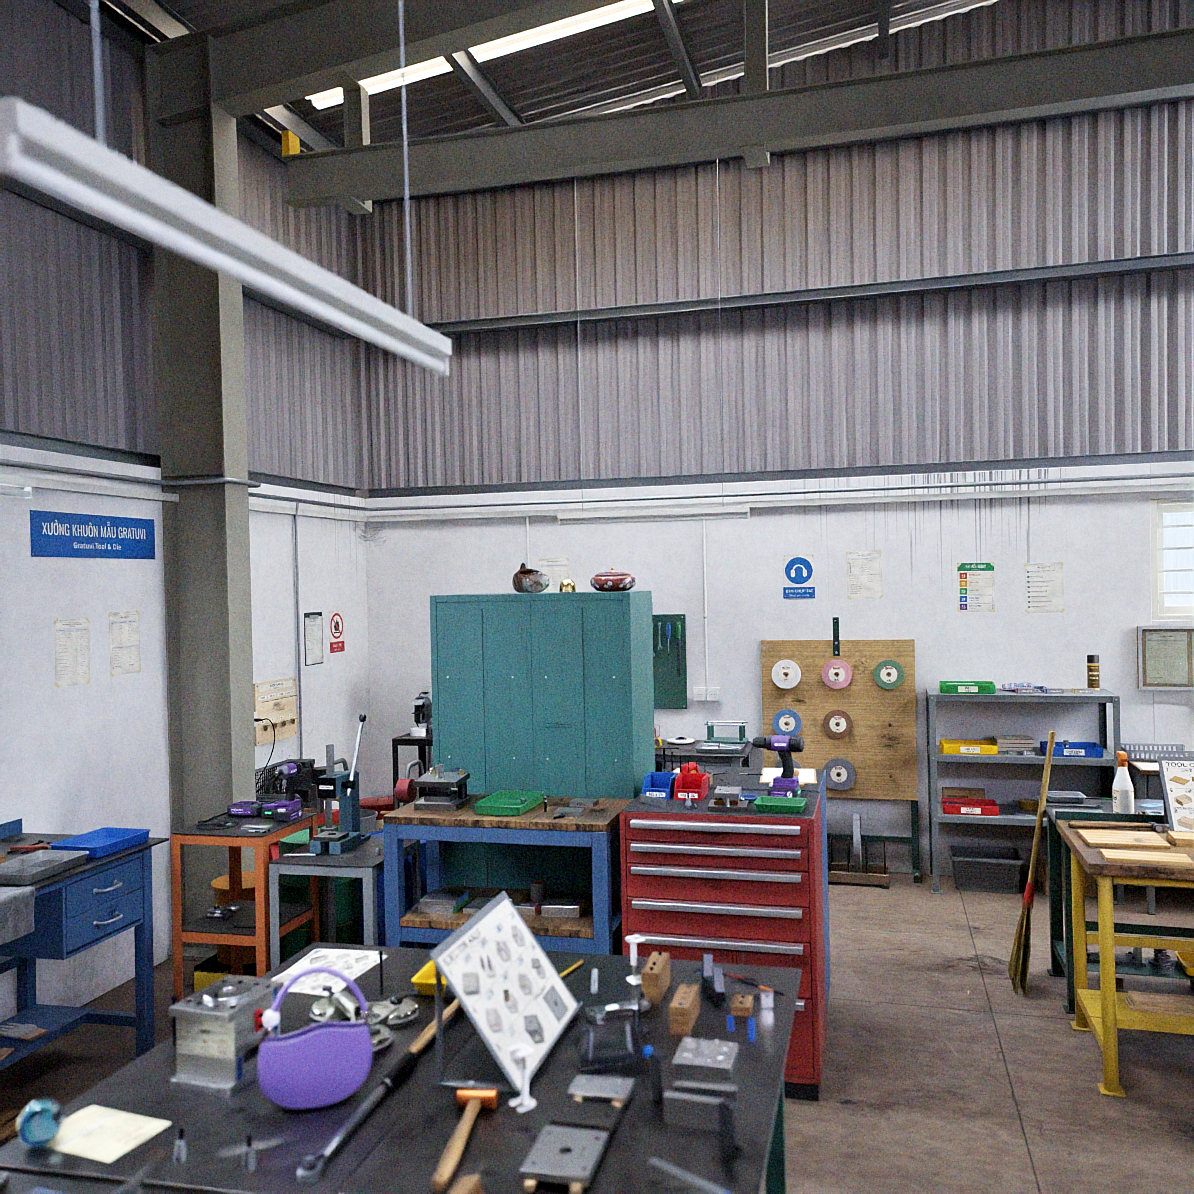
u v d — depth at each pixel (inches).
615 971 111.59
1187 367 250.11
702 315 278.26
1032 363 258.39
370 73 207.18
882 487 260.13
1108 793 250.82
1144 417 253.30
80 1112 86.51
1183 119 249.64
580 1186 71.85
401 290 300.46
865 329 267.99
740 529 271.24
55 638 186.08
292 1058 85.32
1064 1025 174.28
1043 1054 164.02
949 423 263.35
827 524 265.76
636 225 282.26
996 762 242.14
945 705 259.50
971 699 243.23
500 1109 83.29
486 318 288.33
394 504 295.29
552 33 244.23
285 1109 85.93
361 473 303.67
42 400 192.00
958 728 258.85
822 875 169.76
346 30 205.91
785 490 266.33
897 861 263.03
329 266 292.77
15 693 177.58
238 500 214.46
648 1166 74.91
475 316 295.04
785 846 160.81
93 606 195.05
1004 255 259.59
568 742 177.26
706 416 278.54
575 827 157.21
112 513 200.24
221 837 172.86
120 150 213.23
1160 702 247.72
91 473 191.96
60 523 187.38
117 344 211.52
